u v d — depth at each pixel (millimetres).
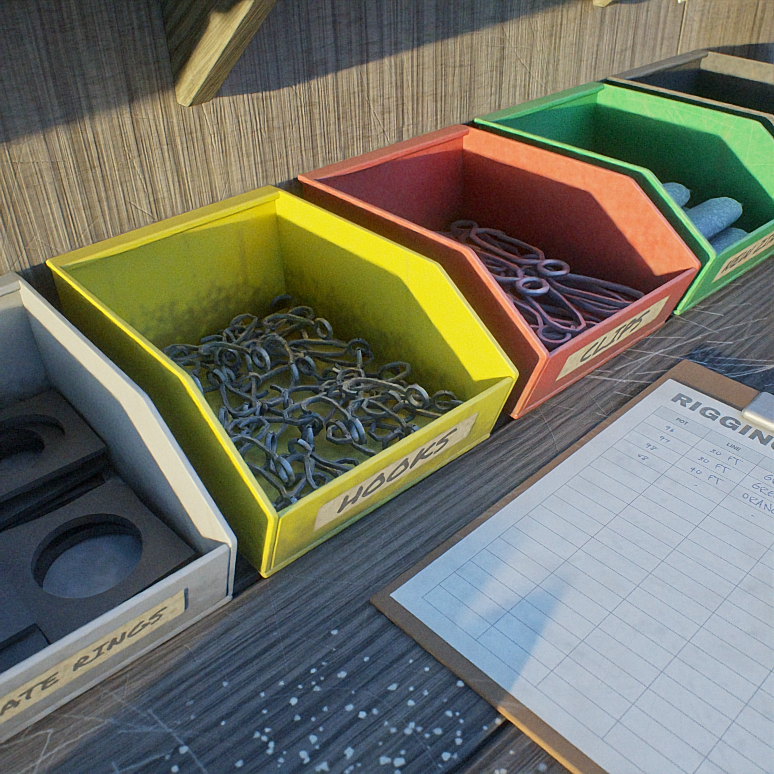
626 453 504
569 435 528
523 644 391
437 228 746
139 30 499
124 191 540
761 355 597
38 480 456
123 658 384
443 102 702
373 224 574
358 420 469
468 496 484
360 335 594
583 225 652
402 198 699
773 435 514
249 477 392
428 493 487
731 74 906
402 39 641
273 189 602
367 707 371
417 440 443
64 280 501
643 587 417
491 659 385
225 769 347
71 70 482
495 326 518
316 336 627
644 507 465
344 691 378
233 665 391
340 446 518
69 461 467
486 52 710
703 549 437
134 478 468
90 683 380
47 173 500
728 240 696
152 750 355
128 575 434
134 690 381
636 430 523
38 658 328
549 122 788
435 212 735
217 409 554
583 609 407
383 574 436
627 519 458
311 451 487
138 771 347
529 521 459
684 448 506
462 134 702
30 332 522
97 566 440
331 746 355
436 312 512
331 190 597
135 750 355
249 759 351
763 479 480
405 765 347
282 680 384
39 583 424
